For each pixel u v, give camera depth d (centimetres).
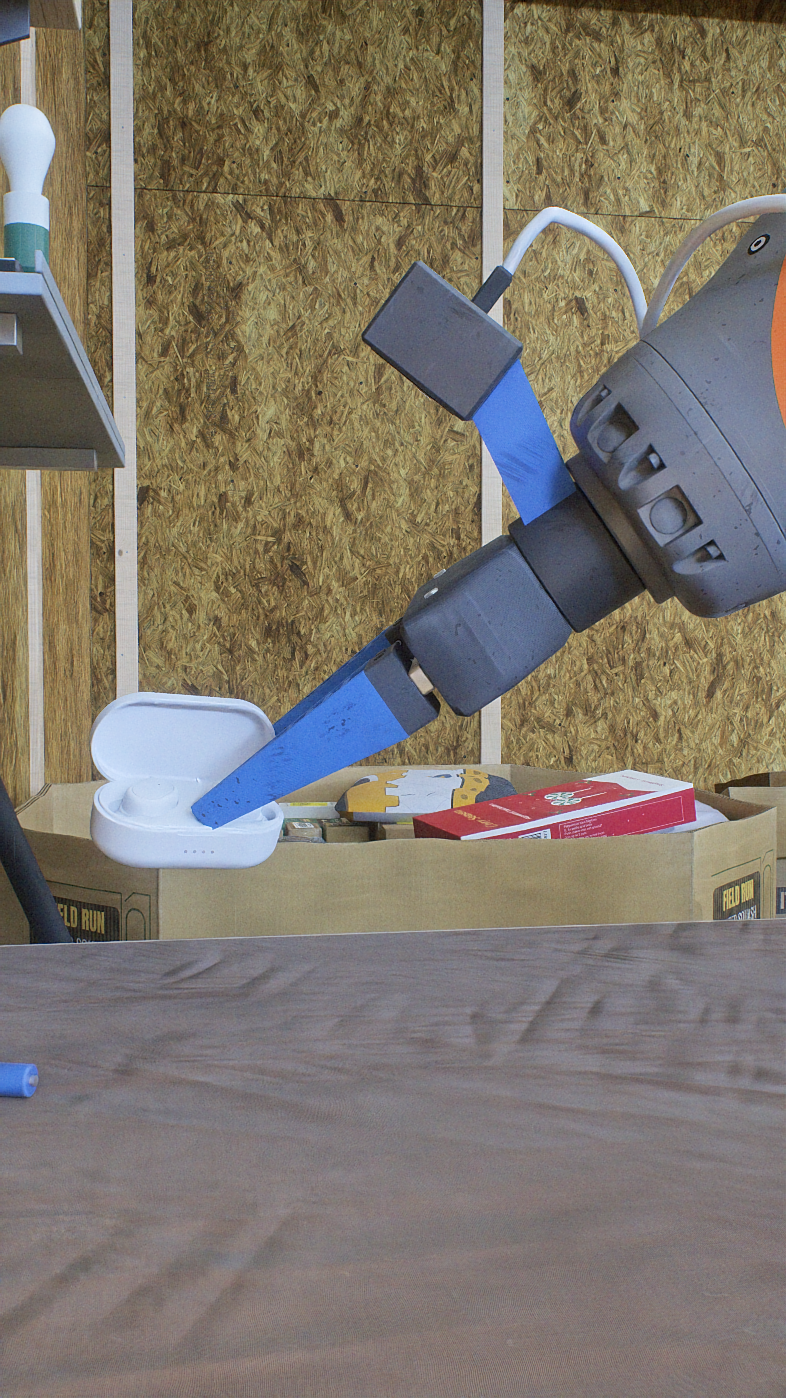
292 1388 23.5
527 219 379.3
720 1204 31.3
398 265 373.9
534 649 41.2
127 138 358.5
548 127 379.0
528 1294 26.9
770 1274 27.8
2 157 112.9
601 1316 26.1
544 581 42.0
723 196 388.4
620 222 383.8
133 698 45.6
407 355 39.8
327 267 370.7
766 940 59.8
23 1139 35.5
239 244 366.5
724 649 395.2
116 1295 26.9
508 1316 26.1
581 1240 29.4
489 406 41.8
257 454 370.0
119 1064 41.9
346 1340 25.1
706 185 387.4
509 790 223.6
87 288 361.6
